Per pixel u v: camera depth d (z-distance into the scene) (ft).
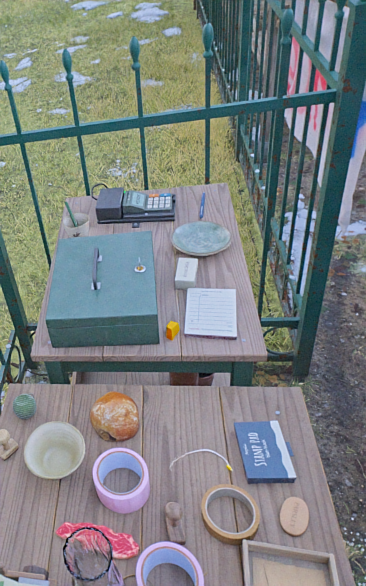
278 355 6.598
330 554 2.455
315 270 5.468
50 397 3.675
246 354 3.341
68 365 3.901
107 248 4.071
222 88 13.197
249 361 3.462
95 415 3.288
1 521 3.046
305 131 5.736
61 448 3.276
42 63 19.553
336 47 4.623
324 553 2.465
